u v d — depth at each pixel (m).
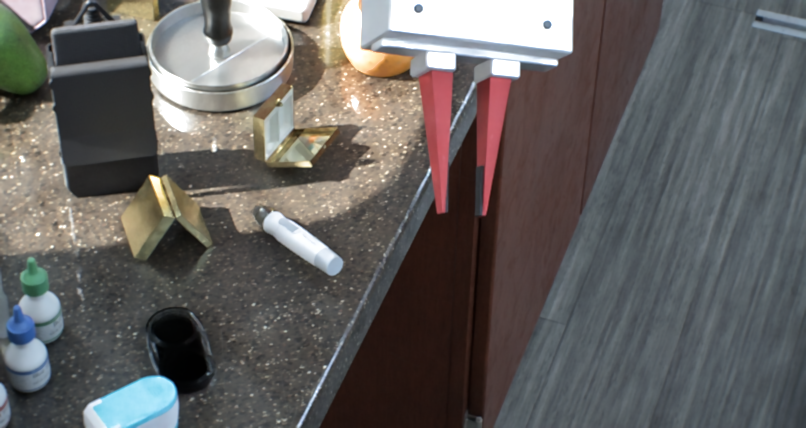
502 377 2.275
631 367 2.539
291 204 1.453
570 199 2.442
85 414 1.262
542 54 1.213
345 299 1.383
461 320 2.089
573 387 2.511
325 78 1.562
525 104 1.978
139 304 1.375
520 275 2.216
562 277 2.656
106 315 1.366
